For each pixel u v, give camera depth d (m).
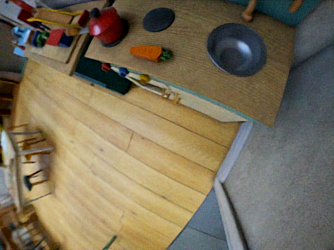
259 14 0.225
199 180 0.810
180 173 0.845
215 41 0.279
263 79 0.234
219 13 0.255
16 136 1.722
